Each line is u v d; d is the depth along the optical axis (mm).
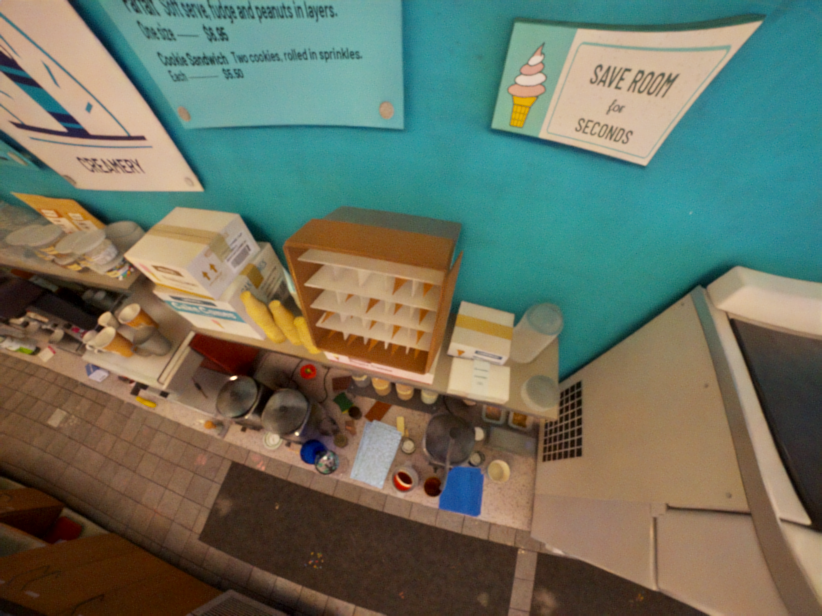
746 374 360
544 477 940
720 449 354
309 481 1867
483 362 712
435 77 318
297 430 932
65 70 385
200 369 1162
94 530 1563
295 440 1017
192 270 526
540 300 680
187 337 874
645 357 579
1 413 2072
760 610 265
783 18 219
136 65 367
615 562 503
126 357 841
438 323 463
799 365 361
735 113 260
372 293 489
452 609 1515
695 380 429
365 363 706
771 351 373
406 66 312
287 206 606
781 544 260
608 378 711
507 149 384
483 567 1620
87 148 511
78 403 2122
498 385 684
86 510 1718
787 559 254
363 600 1541
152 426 2033
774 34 224
